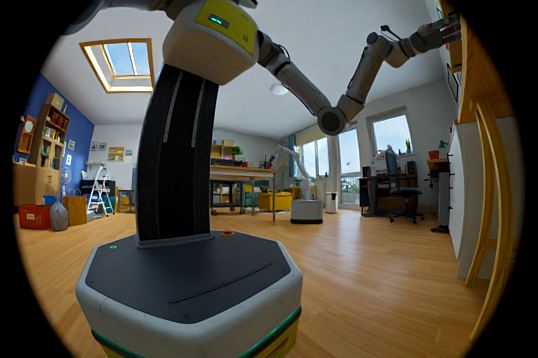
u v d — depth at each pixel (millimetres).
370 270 642
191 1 184
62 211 598
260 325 166
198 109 434
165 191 366
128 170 3529
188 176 422
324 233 1533
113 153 3209
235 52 319
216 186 4770
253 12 1102
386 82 2065
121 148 3362
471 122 259
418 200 2081
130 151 3534
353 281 576
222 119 4283
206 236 457
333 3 856
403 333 202
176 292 168
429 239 821
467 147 302
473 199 284
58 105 873
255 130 5254
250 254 356
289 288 225
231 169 2000
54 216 496
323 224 2013
